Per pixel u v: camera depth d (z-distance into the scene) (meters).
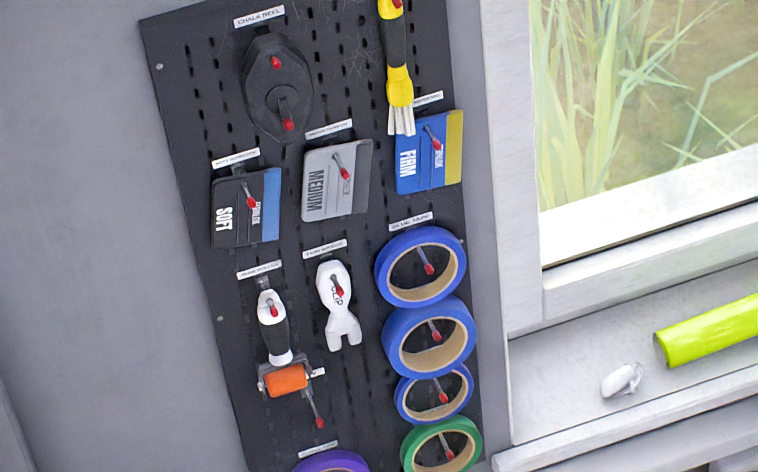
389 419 2.506
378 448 2.572
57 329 2.210
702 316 2.713
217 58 2.004
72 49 1.933
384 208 2.222
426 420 2.488
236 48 1.981
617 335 2.768
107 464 2.411
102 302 2.203
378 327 2.368
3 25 1.884
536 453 2.655
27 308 2.171
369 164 2.140
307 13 1.979
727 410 2.763
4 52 1.908
